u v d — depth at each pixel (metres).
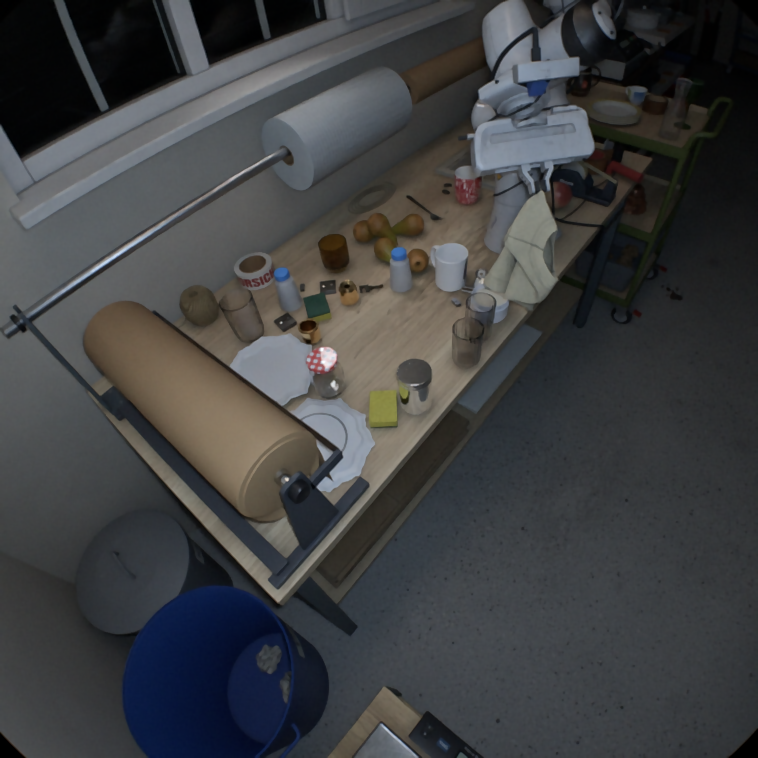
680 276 2.290
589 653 1.309
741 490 1.554
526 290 0.824
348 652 1.395
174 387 0.671
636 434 1.758
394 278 1.127
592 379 1.947
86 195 0.877
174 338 0.765
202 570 1.298
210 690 1.249
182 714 1.061
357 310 1.130
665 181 1.942
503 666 1.320
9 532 1.069
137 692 0.938
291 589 0.734
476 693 1.282
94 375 1.087
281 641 1.430
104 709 0.879
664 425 1.766
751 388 1.818
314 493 0.679
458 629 1.404
